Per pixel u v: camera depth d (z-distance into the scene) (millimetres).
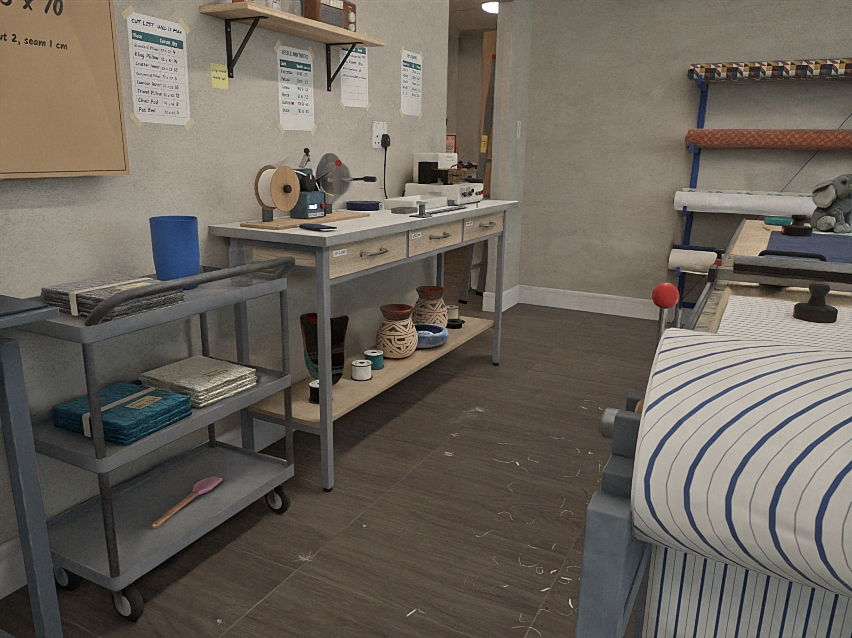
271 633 1614
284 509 2114
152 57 1920
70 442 1605
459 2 6768
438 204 2980
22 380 1221
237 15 2075
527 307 4981
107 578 1562
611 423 529
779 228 2607
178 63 2005
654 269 4623
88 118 1697
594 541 472
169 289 1494
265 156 2402
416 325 3207
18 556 1743
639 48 4354
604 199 4675
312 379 2644
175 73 2000
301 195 2295
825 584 430
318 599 1738
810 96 3979
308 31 2343
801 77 3716
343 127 2805
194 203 2135
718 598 629
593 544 473
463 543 1996
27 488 1258
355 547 1966
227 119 2214
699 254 4144
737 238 2281
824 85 3935
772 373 440
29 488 1262
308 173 2347
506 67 4397
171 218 1907
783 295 1375
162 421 1690
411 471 2432
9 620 1640
